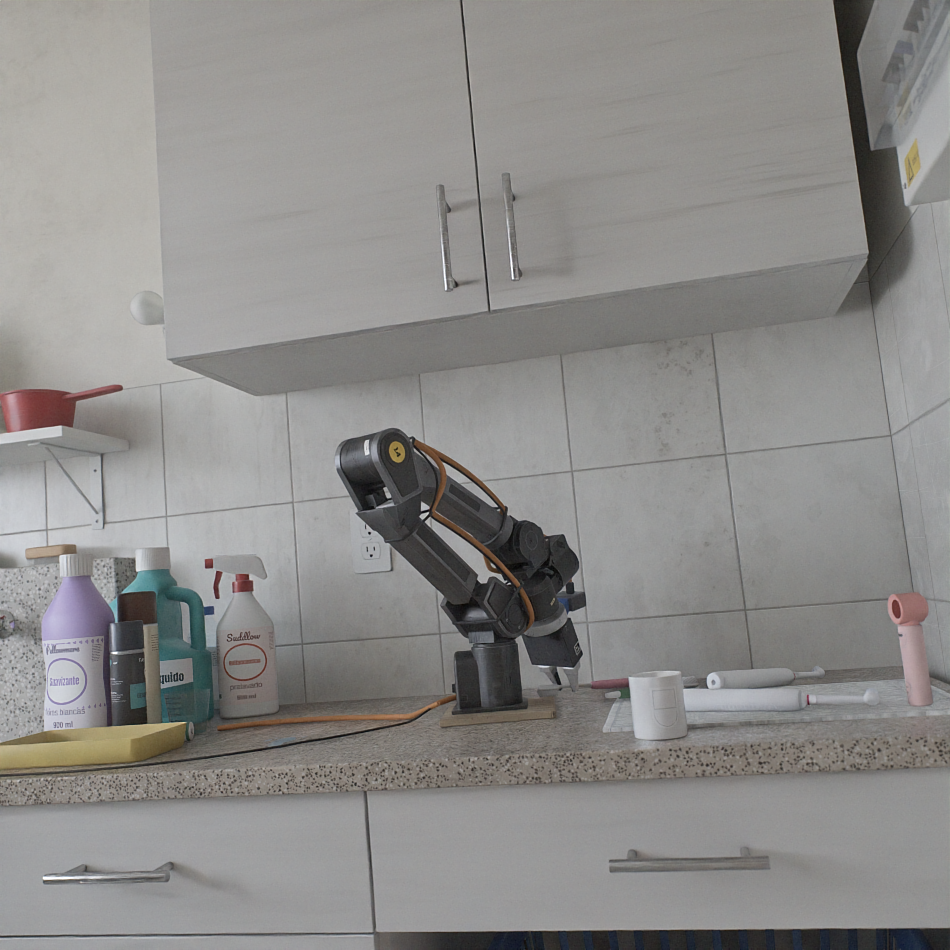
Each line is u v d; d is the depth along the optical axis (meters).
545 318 1.333
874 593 1.413
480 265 1.287
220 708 1.468
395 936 1.008
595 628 1.499
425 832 0.973
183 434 1.696
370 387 1.626
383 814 0.985
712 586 1.466
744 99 1.230
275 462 1.651
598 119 1.271
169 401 1.709
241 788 1.003
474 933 1.326
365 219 1.332
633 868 0.882
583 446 1.533
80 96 1.820
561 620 1.322
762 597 1.447
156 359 1.724
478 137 1.307
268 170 1.374
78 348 1.763
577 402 1.543
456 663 1.234
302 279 1.344
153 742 1.137
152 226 1.755
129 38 1.809
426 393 1.602
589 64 1.282
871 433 1.437
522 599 1.238
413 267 1.308
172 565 1.674
